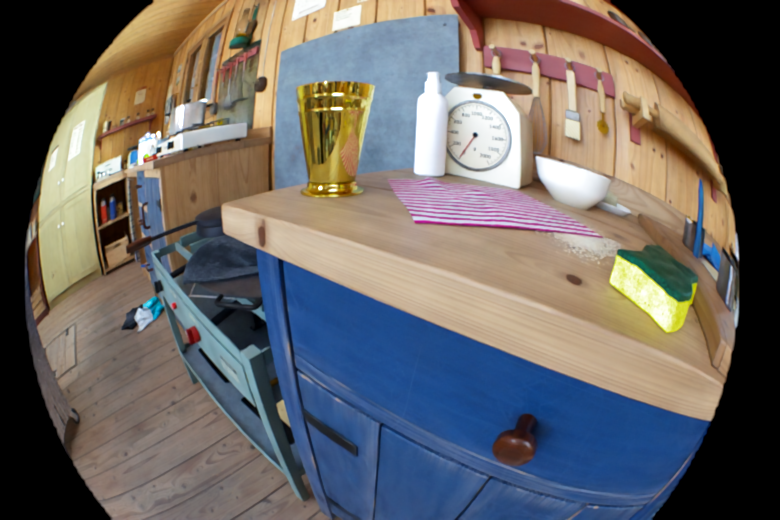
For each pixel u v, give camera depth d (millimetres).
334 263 213
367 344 273
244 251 630
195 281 578
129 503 379
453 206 291
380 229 220
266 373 481
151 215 1059
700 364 71
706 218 308
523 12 400
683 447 80
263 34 999
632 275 138
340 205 279
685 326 109
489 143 454
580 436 169
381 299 198
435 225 236
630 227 355
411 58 685
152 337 1271
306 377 369
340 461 413
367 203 289
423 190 356
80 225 1432
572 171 351
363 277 201
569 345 131
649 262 129
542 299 140
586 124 514
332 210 263
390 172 493
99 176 1483
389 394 279
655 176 426
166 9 605
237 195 1143
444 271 166
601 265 189
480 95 427
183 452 747
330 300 283
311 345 330
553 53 474
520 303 142
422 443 281
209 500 608
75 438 403
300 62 907
